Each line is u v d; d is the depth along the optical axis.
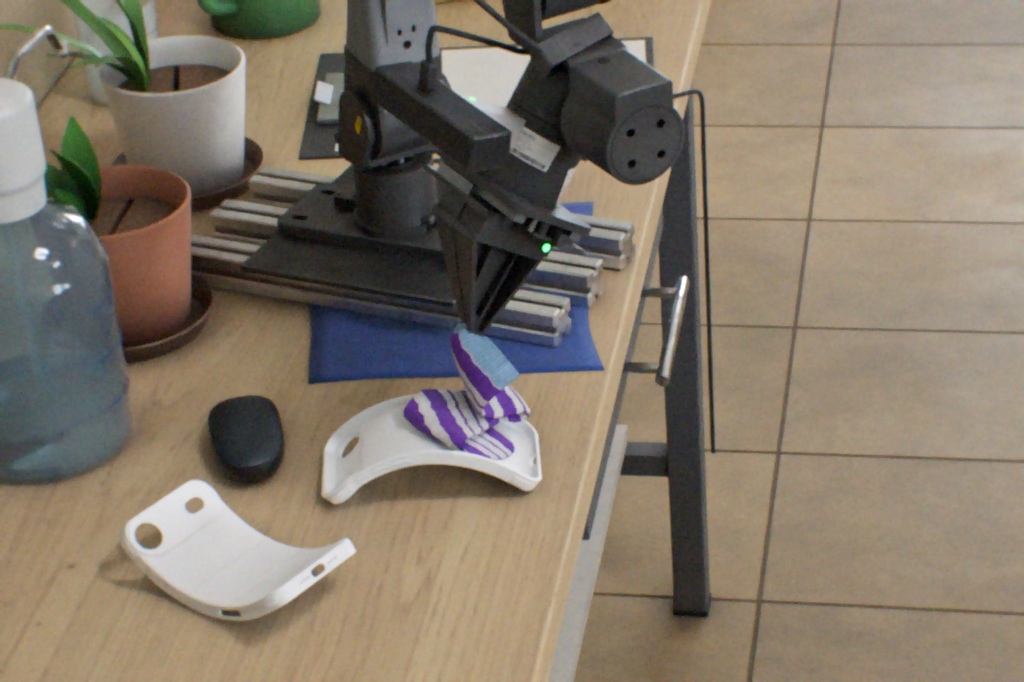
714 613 3.047
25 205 1.748
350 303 2.001
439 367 1.924
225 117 2.157
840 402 3.439
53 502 1.800
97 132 2.329
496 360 1.759
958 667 2.931
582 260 1.994
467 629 1.639
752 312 3.664
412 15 1.902
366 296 1.998
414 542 1.728
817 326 3.618
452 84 2.364
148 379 1.939
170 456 1.842
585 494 1.787
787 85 4.323
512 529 1.734
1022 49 4.384
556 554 1.705
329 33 2.494
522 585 1.677
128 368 1.955
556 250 2.054
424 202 2.009
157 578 1.687
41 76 2.399
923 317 3.621
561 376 1.904
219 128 2.158
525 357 1.929
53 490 1.813
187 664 1.626
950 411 3.403
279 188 2.144
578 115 1.646
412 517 1.754
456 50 2.431
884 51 4.416
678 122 1.642
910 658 2.951
